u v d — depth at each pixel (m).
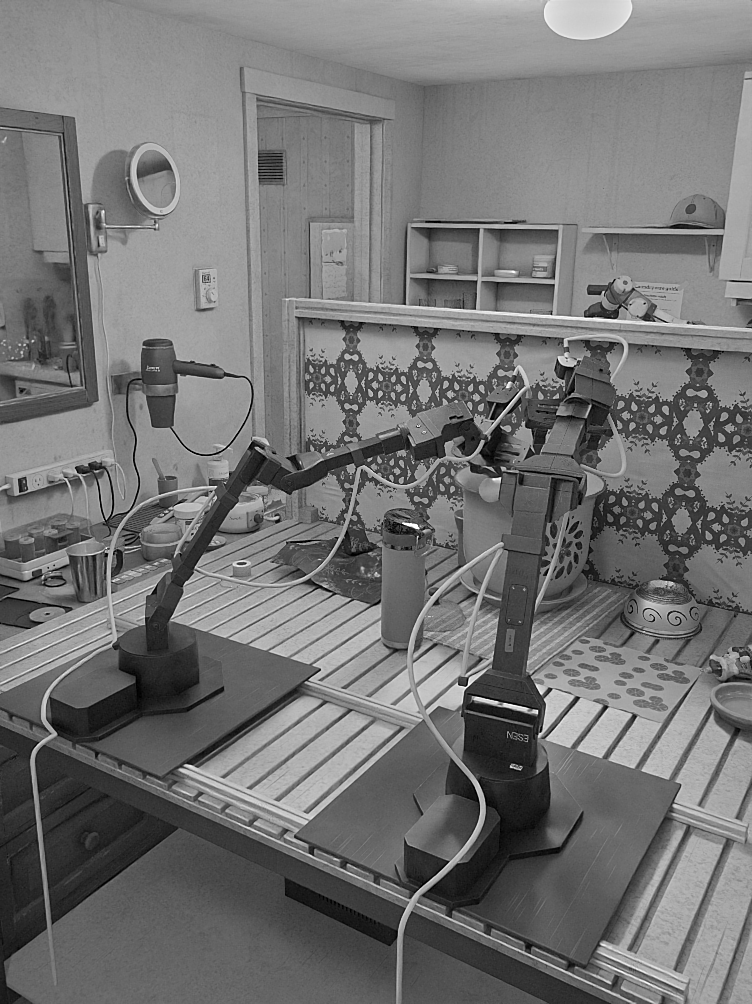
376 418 2.245
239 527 2.556
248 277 3.066
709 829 1.210
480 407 2.087
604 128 3.530
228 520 2.550
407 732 1.432
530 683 1.157
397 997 1.035
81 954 1.875
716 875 1.151
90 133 2.424
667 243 3.518
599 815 1.199
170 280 2.760
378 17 2.543
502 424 2.068
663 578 1.956
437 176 3.921
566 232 3.568
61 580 2.231
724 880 1.125
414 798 1.220
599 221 3.625
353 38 2.846
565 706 1.515
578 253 3.698
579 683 1.589
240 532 2.569
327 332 2.260
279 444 5.156
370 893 1.146
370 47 2.993
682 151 3.412
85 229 2.459
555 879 1.082
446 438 1.484
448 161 3.880
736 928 1.050
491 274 3.827
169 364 2.566
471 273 3.946
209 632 1.766
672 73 3.365
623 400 1.907
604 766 1.305
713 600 1.911
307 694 1.542
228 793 1.248
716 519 1.866
